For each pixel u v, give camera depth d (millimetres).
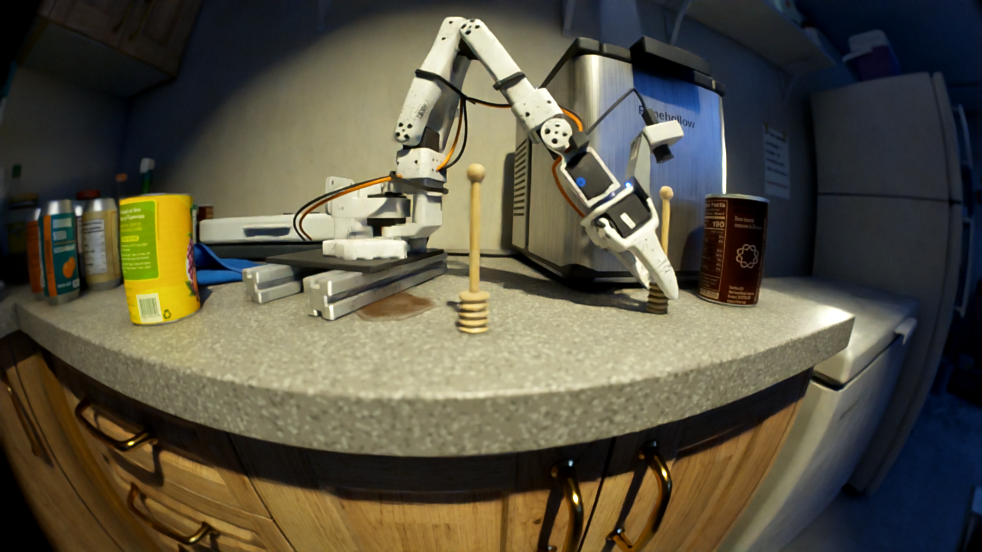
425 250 343
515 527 200
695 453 233
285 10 532
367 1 582
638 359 164
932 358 326
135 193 499
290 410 115
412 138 259
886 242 582
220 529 152
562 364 160
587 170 227
